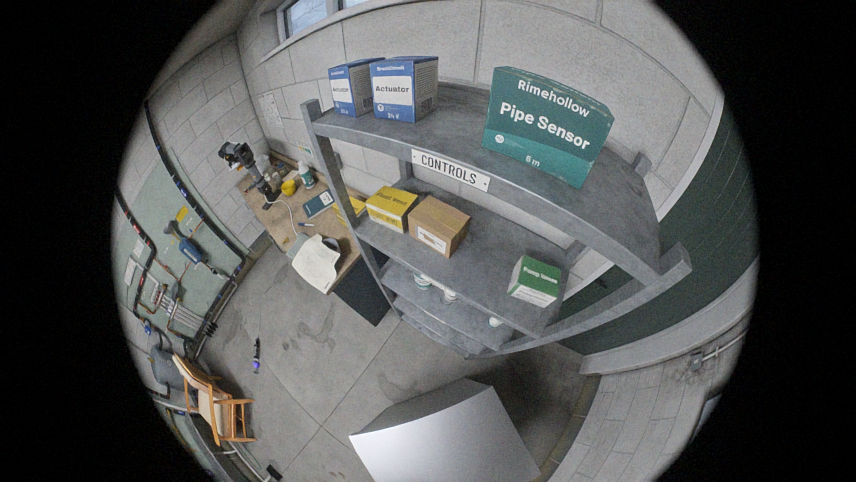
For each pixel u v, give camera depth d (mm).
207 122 664
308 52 447
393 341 1488
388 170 773
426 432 565
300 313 1547
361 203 895
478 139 239
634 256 147
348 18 302
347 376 1292
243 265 1489
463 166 209
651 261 142
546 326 428
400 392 1258
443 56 340
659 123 167
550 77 266
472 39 278
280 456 665
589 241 178
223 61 431
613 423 566
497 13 203
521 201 200
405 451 506
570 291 675
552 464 703
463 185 626
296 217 1015
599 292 798
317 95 626
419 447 522
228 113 821
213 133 781
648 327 674
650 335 686
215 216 1122
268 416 909
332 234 953
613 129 258
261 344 1310
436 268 514
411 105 239
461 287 487
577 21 135
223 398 617
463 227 490
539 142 184
